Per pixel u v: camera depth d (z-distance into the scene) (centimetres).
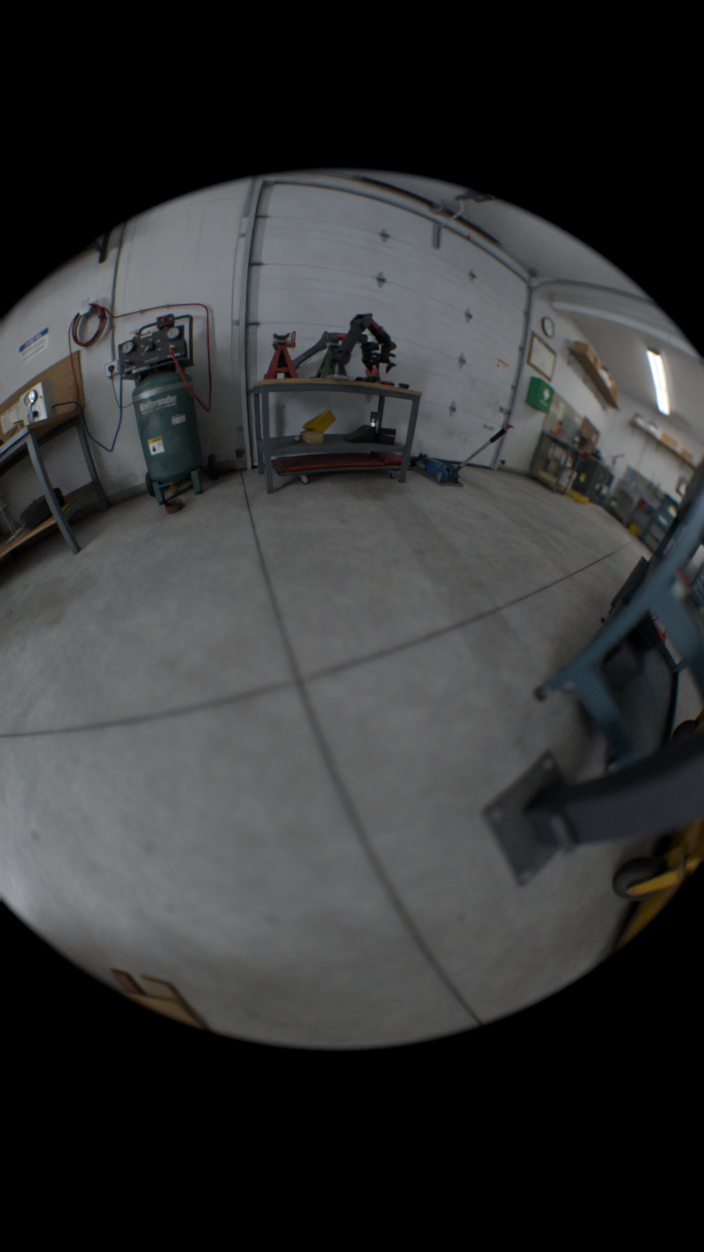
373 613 76.7
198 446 117.2
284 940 18.0
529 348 118.9
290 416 147.0
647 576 30.9
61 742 36.3
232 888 25.9
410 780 45.2
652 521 202.9
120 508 130.6
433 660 66.4
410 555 98.5
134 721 47.8
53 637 58.2
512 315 84.7
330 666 63.9
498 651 69.0
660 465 148.6
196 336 78.1
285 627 71.3
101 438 97.3
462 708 56.8
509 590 89.3
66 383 48.7
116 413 91.4
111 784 34.8
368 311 91.8
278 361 88.3
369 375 113.2
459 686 61.1
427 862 32.0
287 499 127.8
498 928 14.7
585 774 38.8
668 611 19.2
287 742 50.2
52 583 77.9
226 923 18.9
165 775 40.5
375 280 68.4
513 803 38.0
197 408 119.7
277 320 85.9
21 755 26.3
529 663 66.0
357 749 50.1
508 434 214.8
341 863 32.7
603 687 40.3
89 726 42.7
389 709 56.7
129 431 106.5
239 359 101.6
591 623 80.1
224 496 131.3
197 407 119.2
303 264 50.8
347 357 78.7
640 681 39.7
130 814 31.5
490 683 61.6
